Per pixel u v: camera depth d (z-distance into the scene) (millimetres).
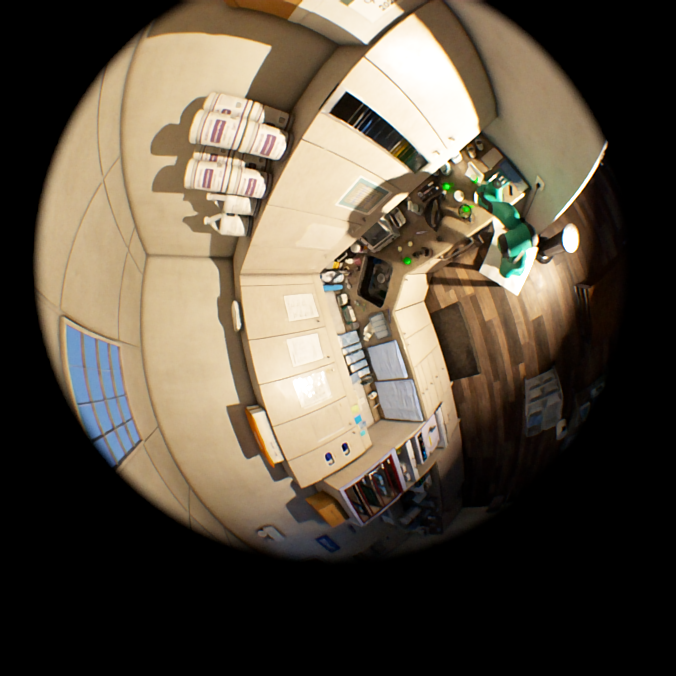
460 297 1847
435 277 2134
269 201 769
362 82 386
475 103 436
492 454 804
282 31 284
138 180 562
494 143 804
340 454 917
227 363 1164
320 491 706
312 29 292
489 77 278
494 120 561
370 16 164
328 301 2085
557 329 769
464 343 1720
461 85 366
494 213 654
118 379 318
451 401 1549
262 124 519
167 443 458
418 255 1452
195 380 933
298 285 1557
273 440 806
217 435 773
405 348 1497
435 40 205
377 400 1665
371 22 187
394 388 1508
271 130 535
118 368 359
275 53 379
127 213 621
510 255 546
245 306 1197
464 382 1612
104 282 394
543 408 407
